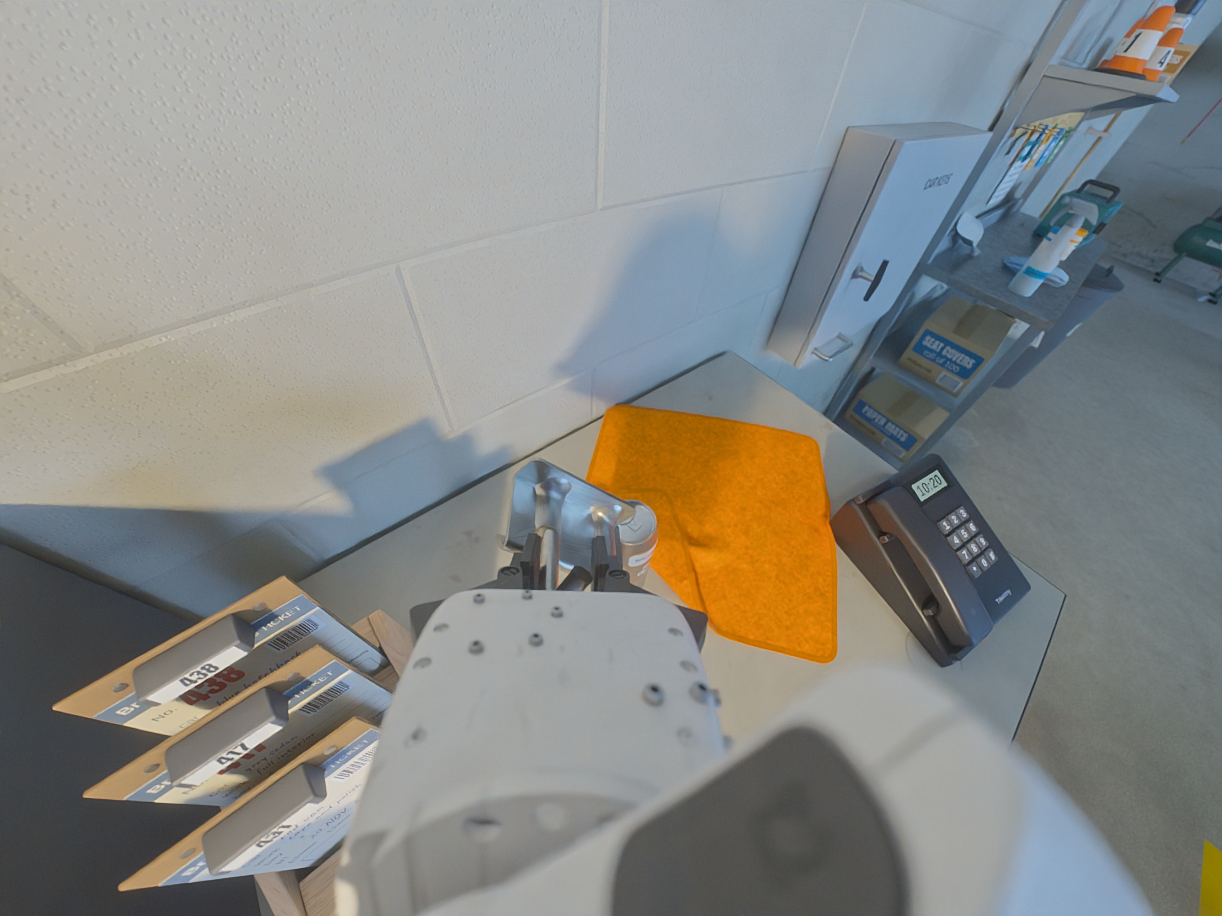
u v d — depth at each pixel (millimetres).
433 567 454
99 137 174
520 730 91
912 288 1255
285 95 208
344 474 397
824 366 1299
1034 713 1158
